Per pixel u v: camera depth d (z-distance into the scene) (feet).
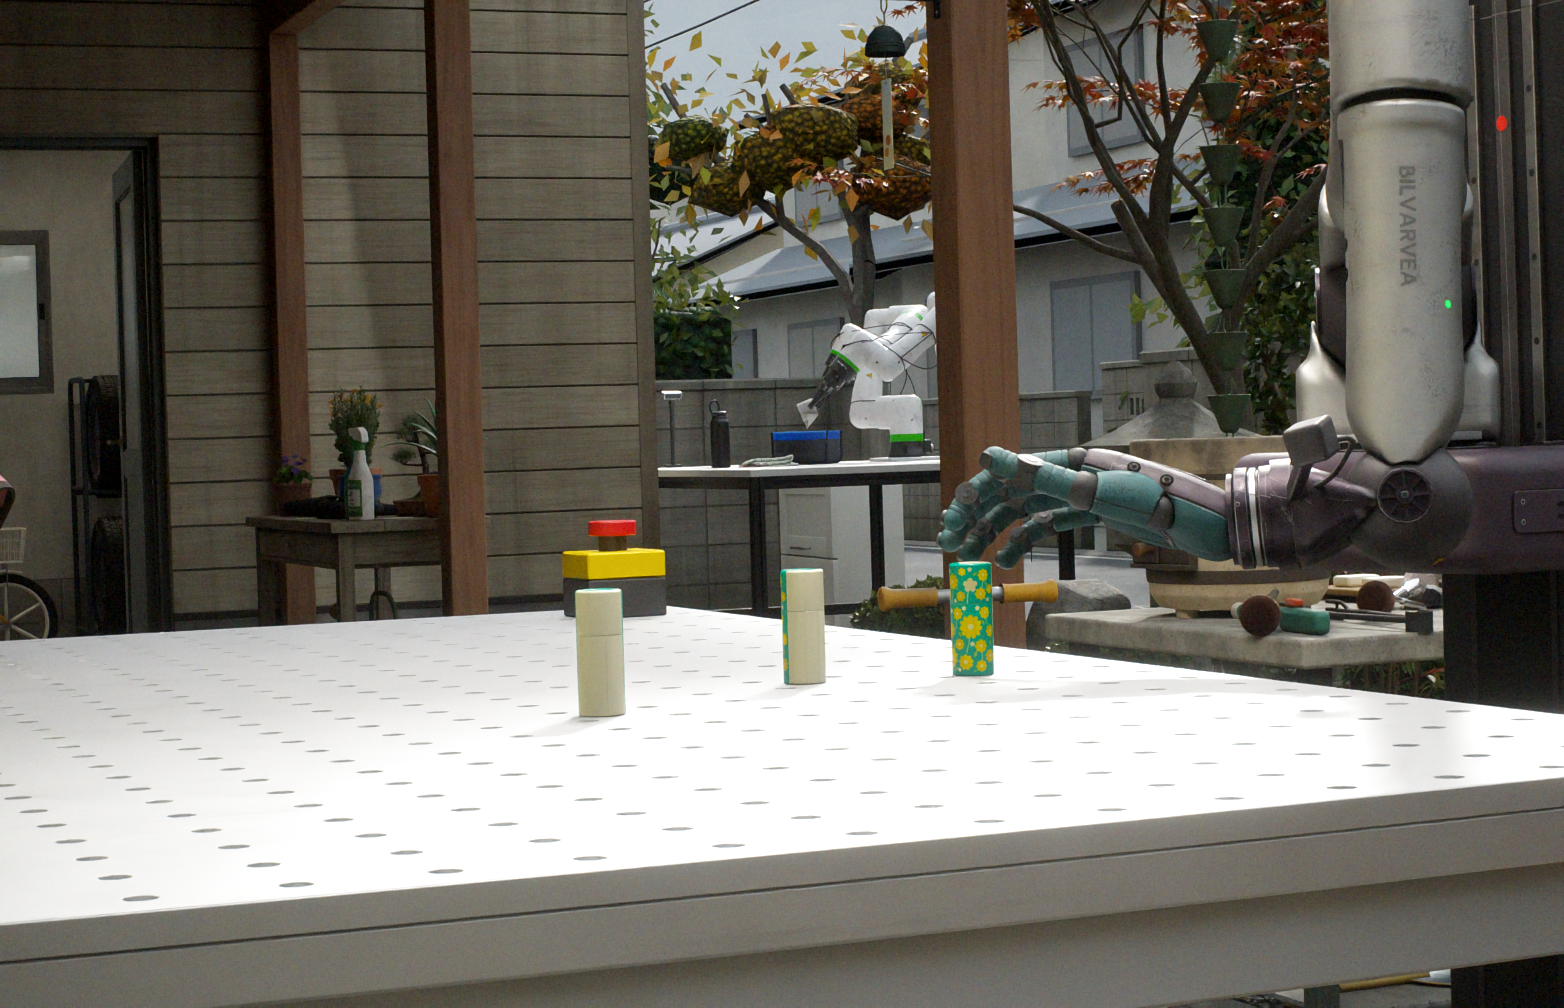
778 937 3.141
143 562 32.154
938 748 4.133
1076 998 3.331
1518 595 6.525
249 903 2.900
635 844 3.237
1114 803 3.461
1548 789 3.562
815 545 42.058
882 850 3.188
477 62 32.824
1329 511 5.210
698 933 3.103
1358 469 5.264
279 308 31.594
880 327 37.674
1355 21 5.341
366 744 4.436
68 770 4.181
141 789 3.941
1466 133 6.651
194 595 31.603
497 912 3.007
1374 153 5.301
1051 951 3.317
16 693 5.615
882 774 3.836
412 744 4.438
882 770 3.882
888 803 3.531
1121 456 5.374
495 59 32.909
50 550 41.565
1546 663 6.447
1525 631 6.507
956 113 15.120
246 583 31.831
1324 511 5.212
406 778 3.958
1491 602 6.611
